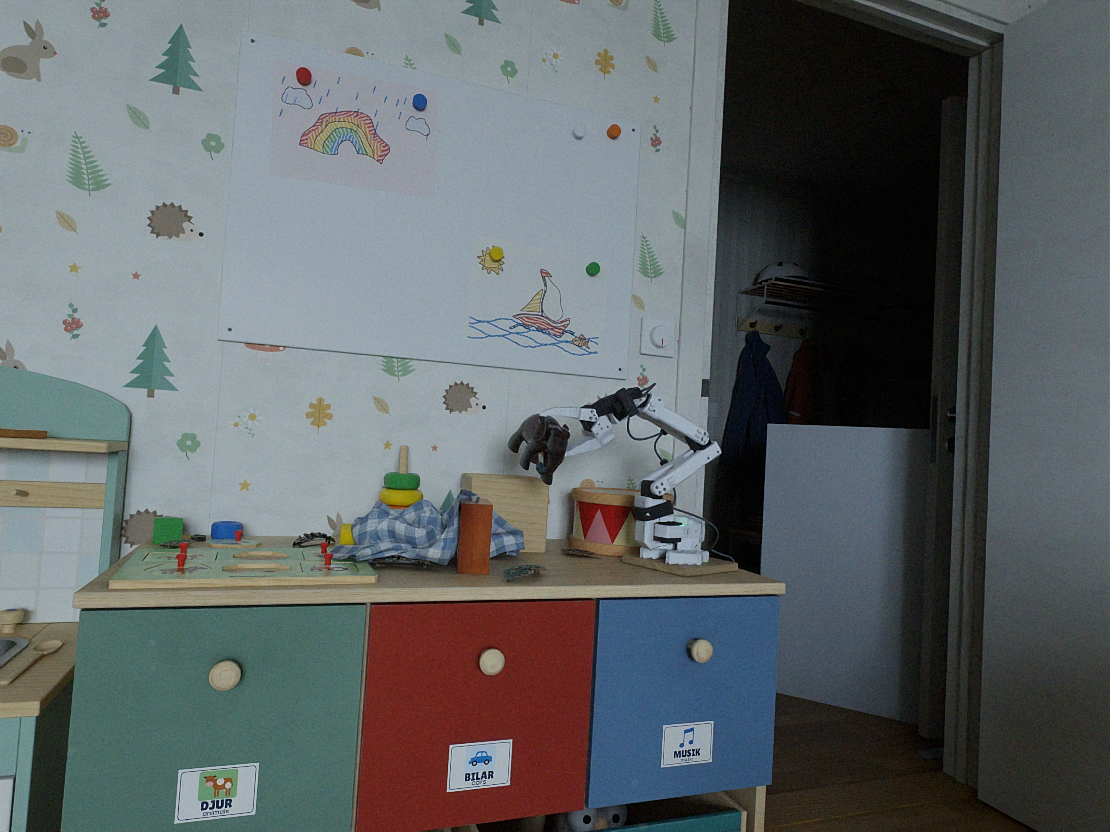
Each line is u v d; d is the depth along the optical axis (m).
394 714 0.870
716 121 1.575
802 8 2.498
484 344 1.370
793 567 2.510
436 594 0.886
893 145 3.527
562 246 1.430
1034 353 1.718
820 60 2.816
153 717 0.779
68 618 1.109
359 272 1.290
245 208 1.225
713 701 1.028
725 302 3.954
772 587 1.062
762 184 4.040
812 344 3.952
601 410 1.072
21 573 1.089
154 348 1.184
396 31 1.333
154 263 1.186
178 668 0.789
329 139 1.276
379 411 1.310
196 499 1.202
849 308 4.214
